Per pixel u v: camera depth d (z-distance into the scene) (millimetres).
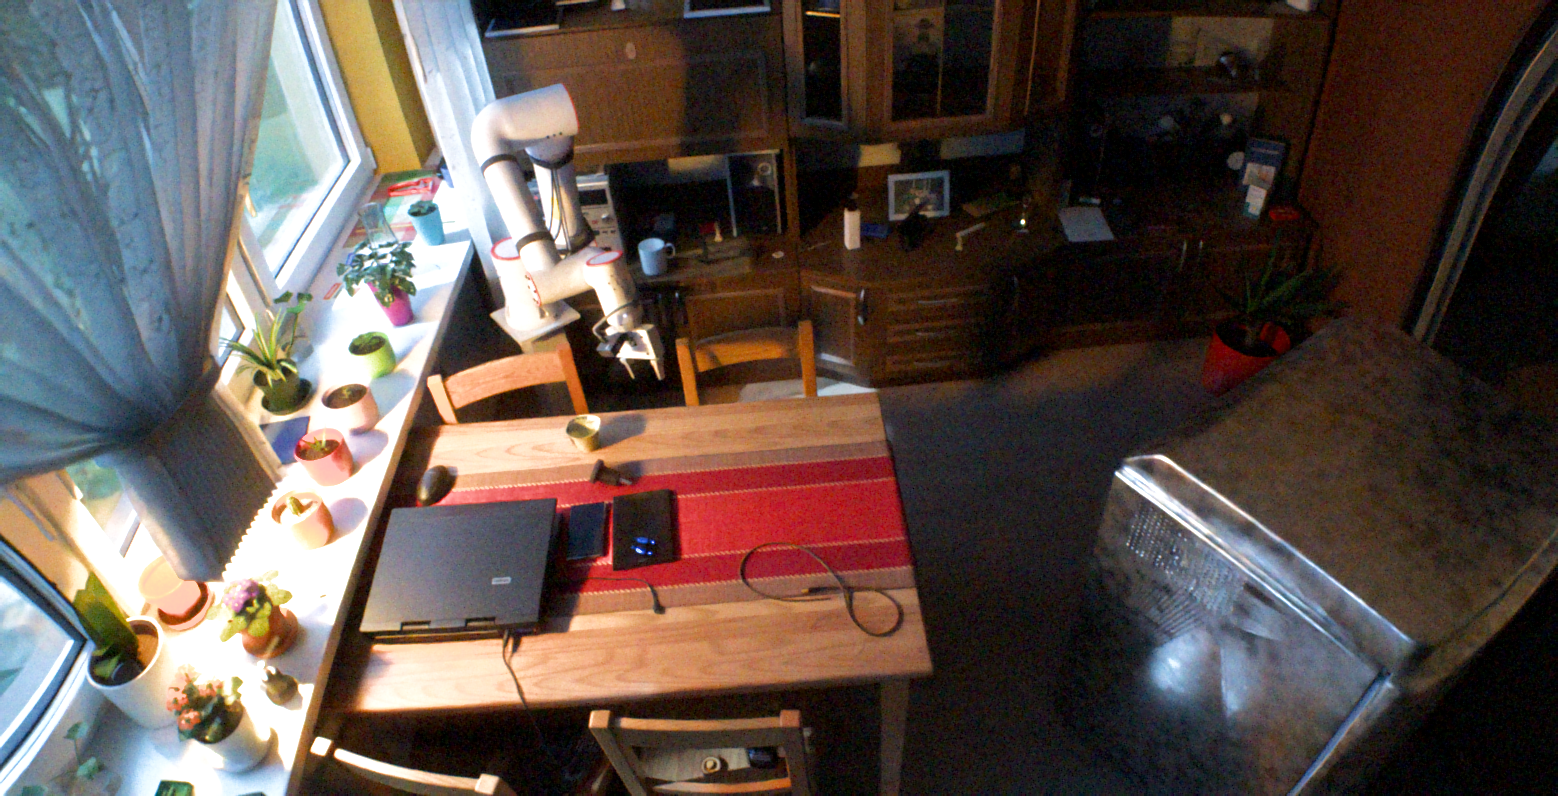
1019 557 2594
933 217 3084
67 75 889
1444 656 1295
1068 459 2876
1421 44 2234
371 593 1637
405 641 1612
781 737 1388
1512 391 2975
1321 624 1370
